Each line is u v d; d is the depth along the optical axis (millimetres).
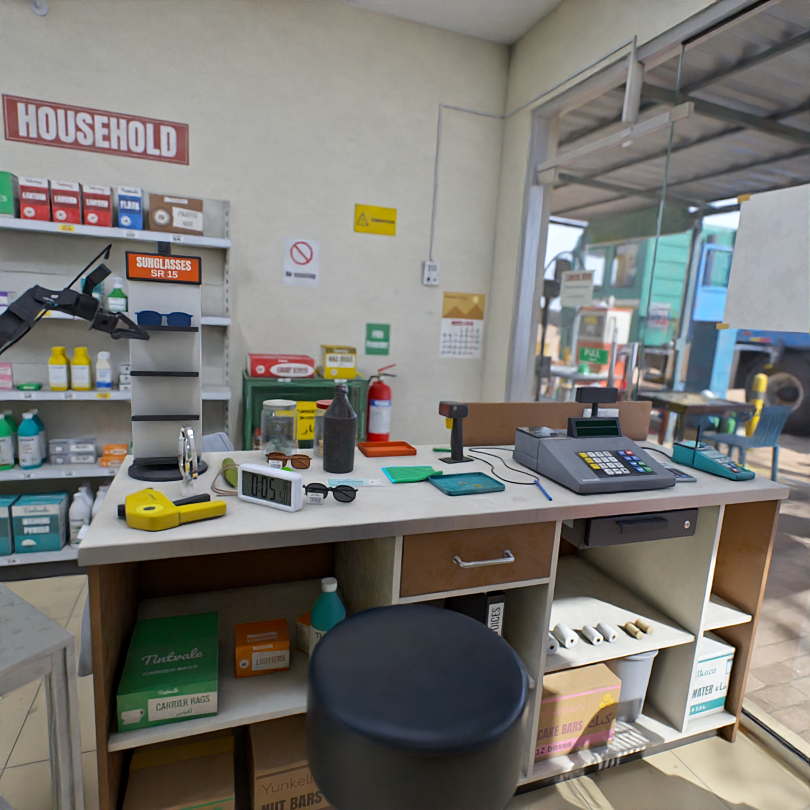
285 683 1297
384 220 3145
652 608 1797
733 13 1900
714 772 1682
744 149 4351
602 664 1676
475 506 1305
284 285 3024
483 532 1296
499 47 3192
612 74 2428
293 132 2892
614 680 1606
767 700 2025
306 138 2920
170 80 2656
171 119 2688
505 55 3214
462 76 3149
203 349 2891
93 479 2824
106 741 1083
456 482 1469
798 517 4065
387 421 3221
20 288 2560
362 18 2904
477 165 3282
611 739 1636
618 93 3583
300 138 2910
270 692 1264
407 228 3205
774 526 1669
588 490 1431
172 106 2679
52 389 2523
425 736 731
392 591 1242
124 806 1183
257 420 3102
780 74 3112
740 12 1882
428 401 3464
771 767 1714
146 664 1203
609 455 1572
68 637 999
